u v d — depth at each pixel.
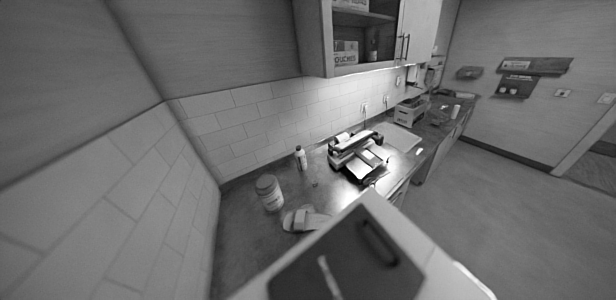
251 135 0.757
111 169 0.261
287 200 0.699
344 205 0.661
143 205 0.301
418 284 0.178
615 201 1.240
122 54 0.378
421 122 1.357
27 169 0.169
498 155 1.950
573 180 1.484
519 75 1.604
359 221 0.259
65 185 0.194
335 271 0.197
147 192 0.321
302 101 0.882
